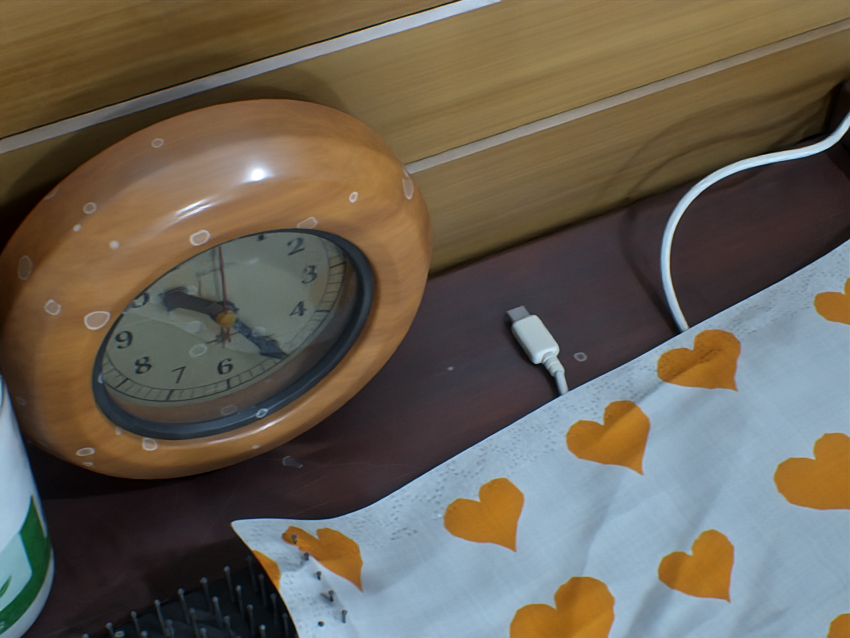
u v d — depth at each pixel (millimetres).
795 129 661
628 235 622
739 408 555
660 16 562
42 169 474
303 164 446
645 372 571
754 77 618
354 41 499
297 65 493
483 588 515
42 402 460
